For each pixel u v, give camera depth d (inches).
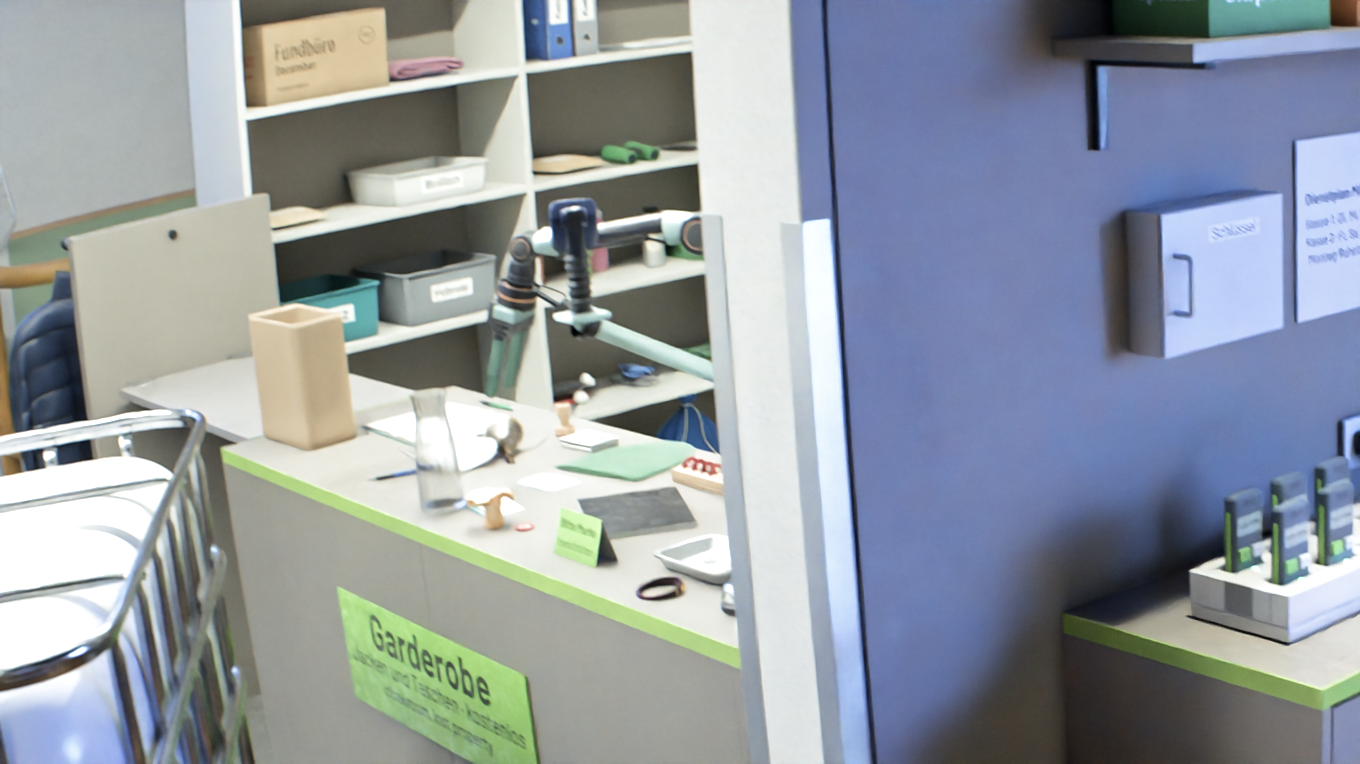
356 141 203.85
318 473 137.12
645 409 243.29
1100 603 108.65
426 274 200.56
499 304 114.52
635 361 240.51
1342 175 117.84
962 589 101.32
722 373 95.44
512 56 202.32
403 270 211.38
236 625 188.28
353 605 134.00
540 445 141.82
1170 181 106.68
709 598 108.52
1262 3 96.86
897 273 93.38
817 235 89.09
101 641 74.77
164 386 170.39
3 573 87.50
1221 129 108.94
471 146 212.80
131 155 264.42
